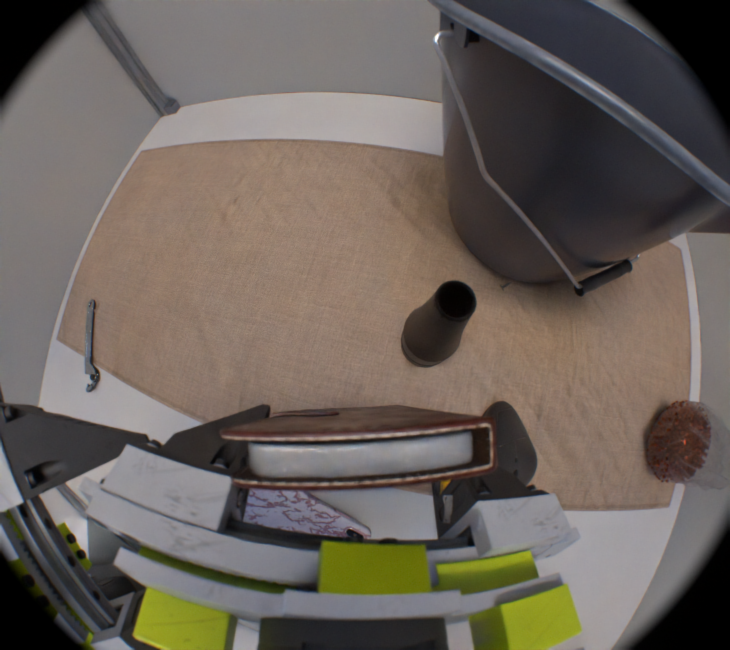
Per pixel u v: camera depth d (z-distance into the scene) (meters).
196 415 0.330
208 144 0.444
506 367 0.309
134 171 0.462
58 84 0.222
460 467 0.074
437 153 0.386
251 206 0.393
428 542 0.088
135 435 0.098
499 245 0.254
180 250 0.390
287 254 0.367
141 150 0.479
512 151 0.146
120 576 0.244
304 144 0.413
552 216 0.166
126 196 0.445
